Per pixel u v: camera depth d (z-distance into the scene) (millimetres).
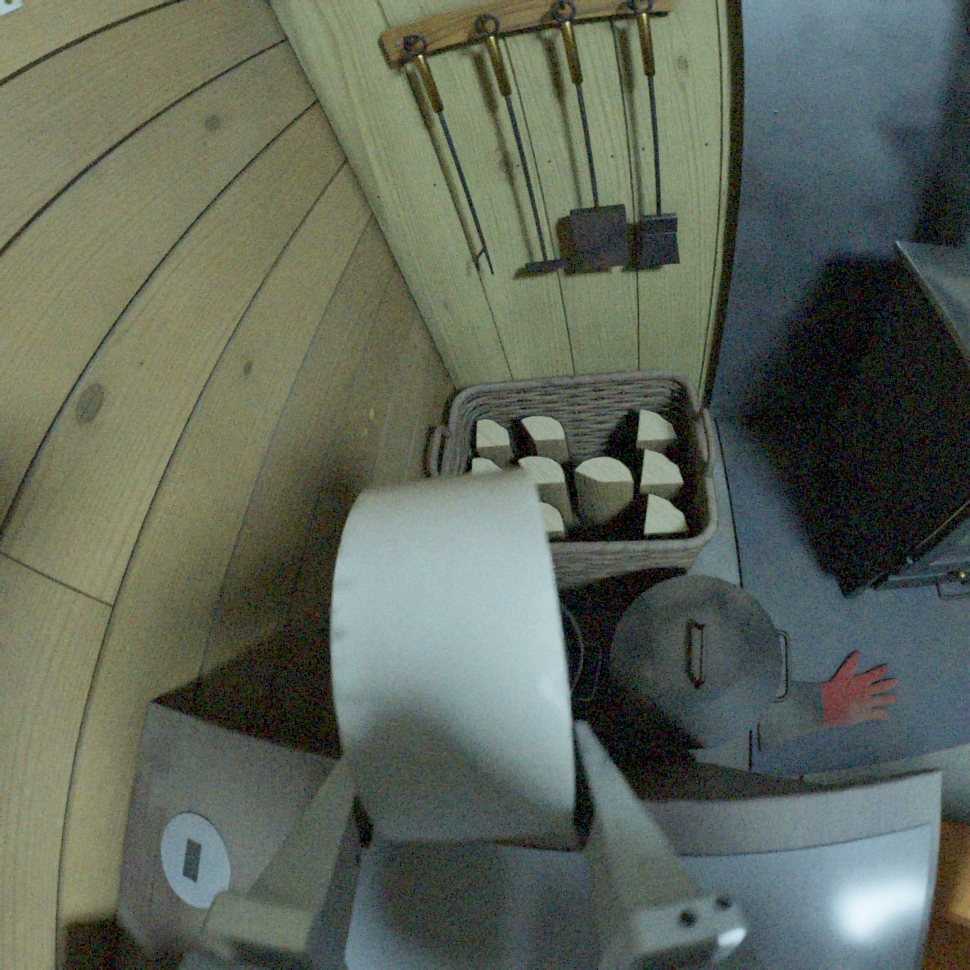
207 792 279
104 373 315
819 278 686
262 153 484
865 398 667
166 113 335
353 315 709
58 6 178
